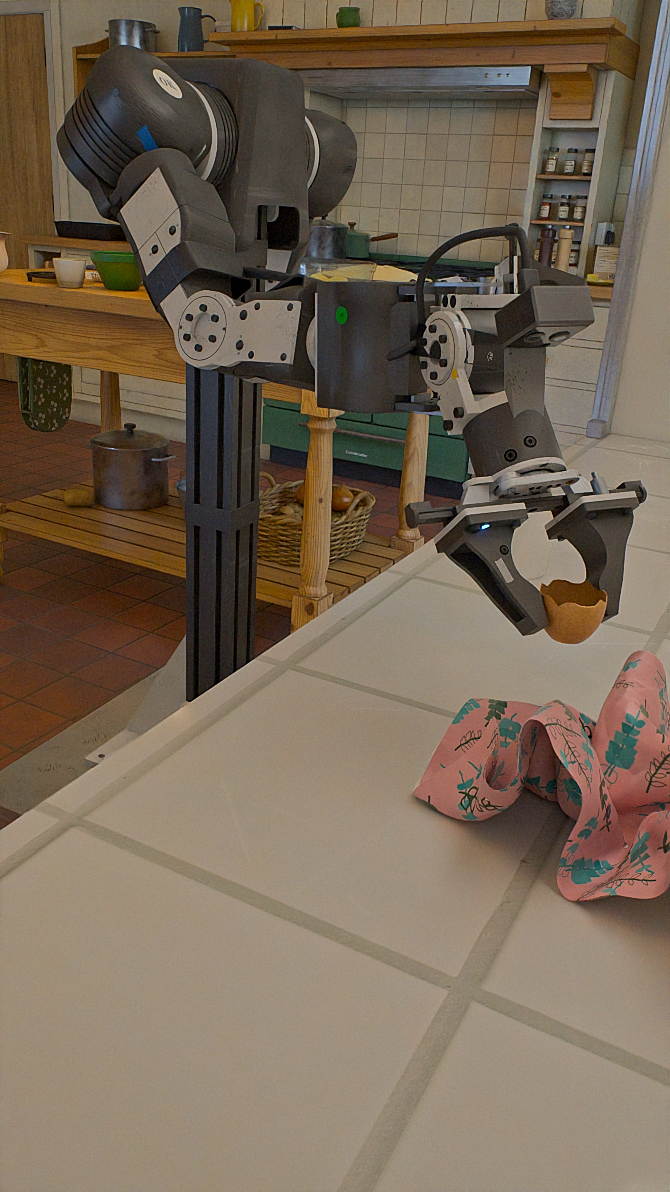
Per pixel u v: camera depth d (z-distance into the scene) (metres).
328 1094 0.390
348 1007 0.433
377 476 4.198
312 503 2.197
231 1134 0.371
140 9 4.699
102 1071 0.395
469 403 0.601
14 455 4.308
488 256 4.202
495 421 0.596
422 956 0.465
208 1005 0.430
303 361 0.687
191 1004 0.430
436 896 0.506
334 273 2.430
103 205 0.791
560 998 0.445
